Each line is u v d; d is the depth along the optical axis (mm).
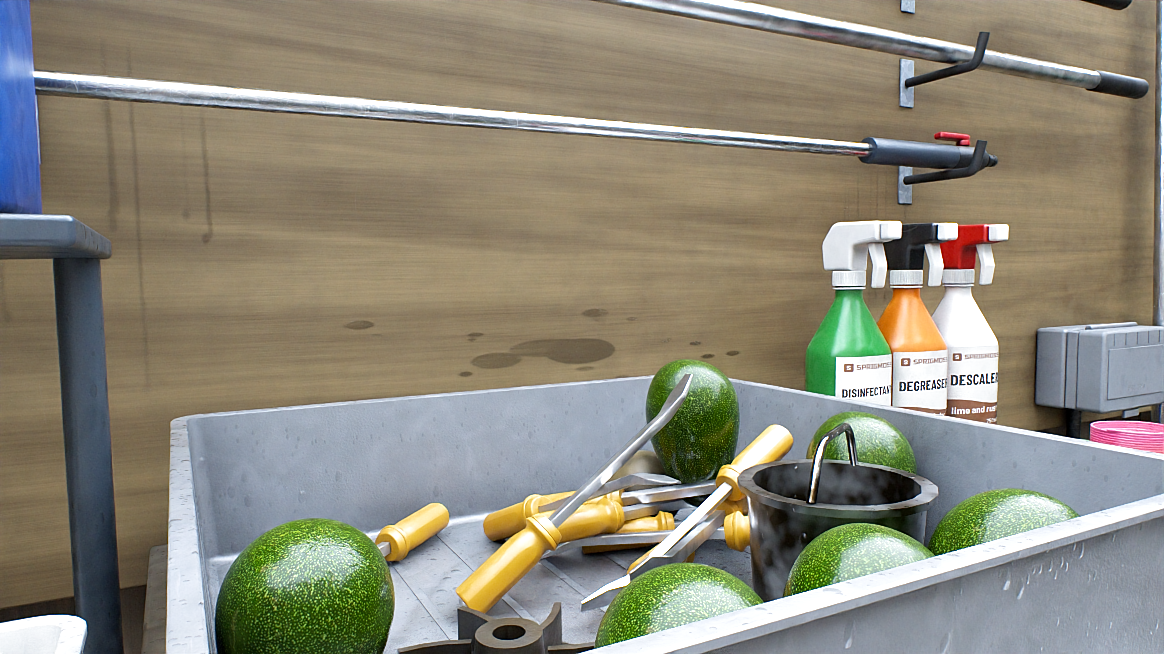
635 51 810
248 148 642
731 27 866
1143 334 1124
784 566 394
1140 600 327
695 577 271
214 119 629
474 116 658
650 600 265
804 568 315
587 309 801
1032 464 454
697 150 854
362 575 300
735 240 886
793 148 829
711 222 869
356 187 685
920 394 846
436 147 717
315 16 661
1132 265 1278
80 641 309
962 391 886
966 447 492
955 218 1063
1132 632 328
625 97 808
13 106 327
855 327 808
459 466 642
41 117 575
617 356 822
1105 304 1247
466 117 655
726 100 869
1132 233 1272
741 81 877
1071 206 1188
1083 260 1211
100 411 423
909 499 425
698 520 493
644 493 568
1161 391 1155
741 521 499
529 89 757
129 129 602
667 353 852
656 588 269
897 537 312
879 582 241
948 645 267
